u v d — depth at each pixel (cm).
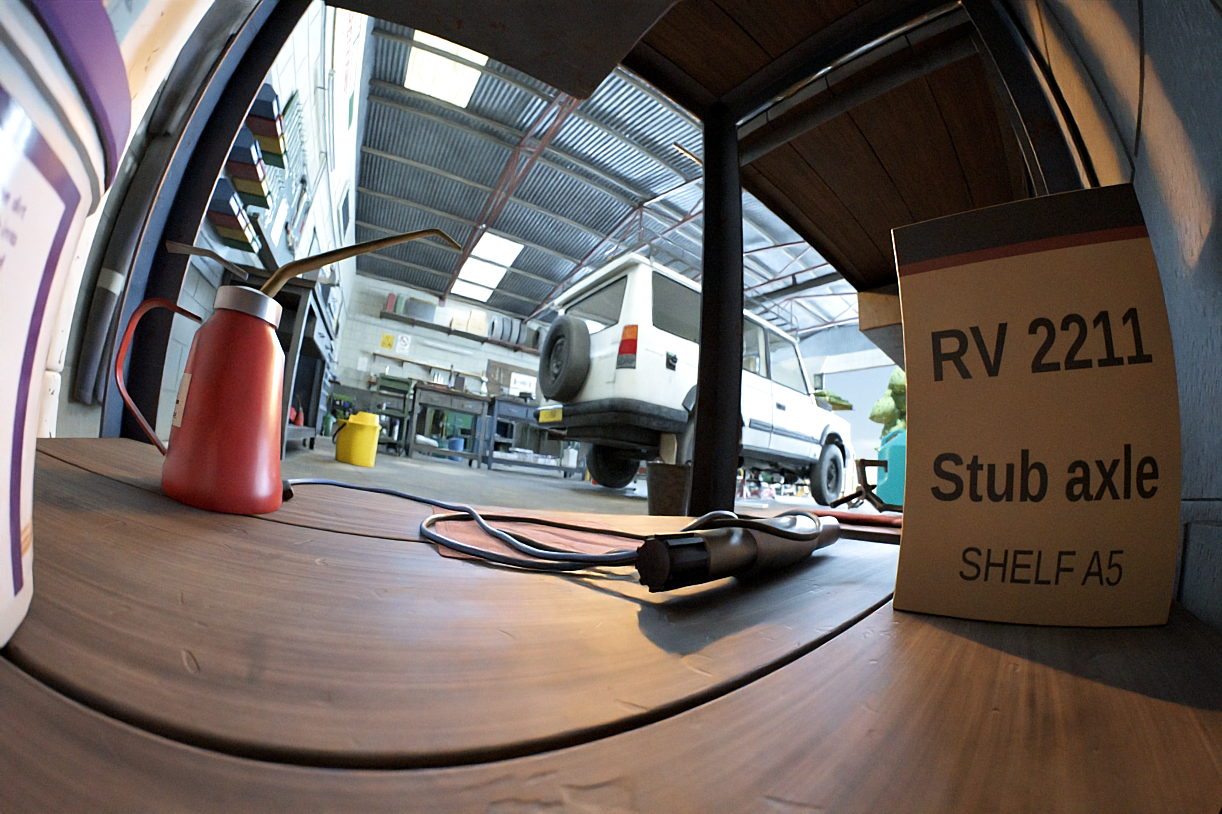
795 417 437.3
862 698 8.1
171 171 21.9
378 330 849.7
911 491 15.7
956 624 11.9
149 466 16.5
